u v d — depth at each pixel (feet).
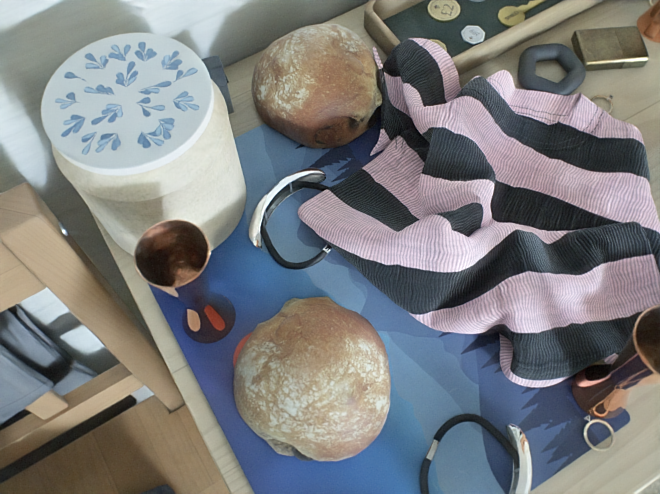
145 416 2.586
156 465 2.505
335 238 1.465
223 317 1.421
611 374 1.262
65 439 2.847
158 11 1.553
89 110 1.237
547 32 1.856
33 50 1.456
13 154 1.668
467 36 1.817
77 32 1.479
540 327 1.348
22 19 1.381
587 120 1.685
